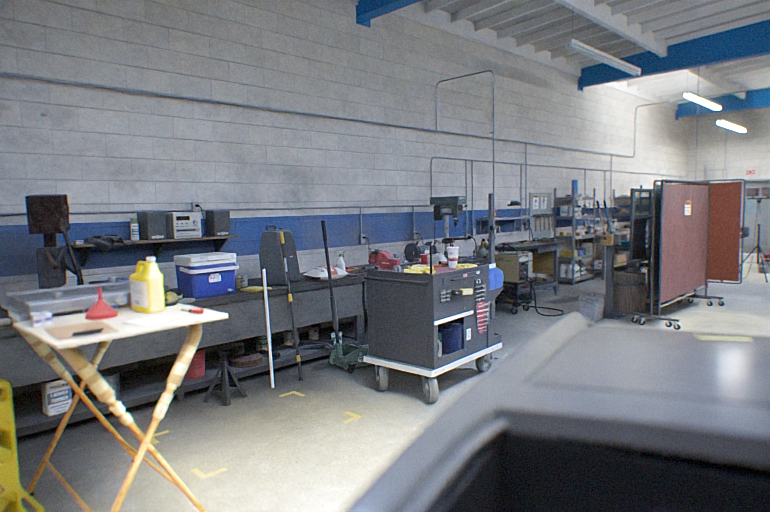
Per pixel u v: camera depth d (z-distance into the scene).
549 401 1.207
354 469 3.201
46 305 2.557
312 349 5.448
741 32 8.885
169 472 2.551
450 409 1.158
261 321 4.854
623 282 7.424
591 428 1.096
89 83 4.565
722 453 0.984
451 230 8.164
